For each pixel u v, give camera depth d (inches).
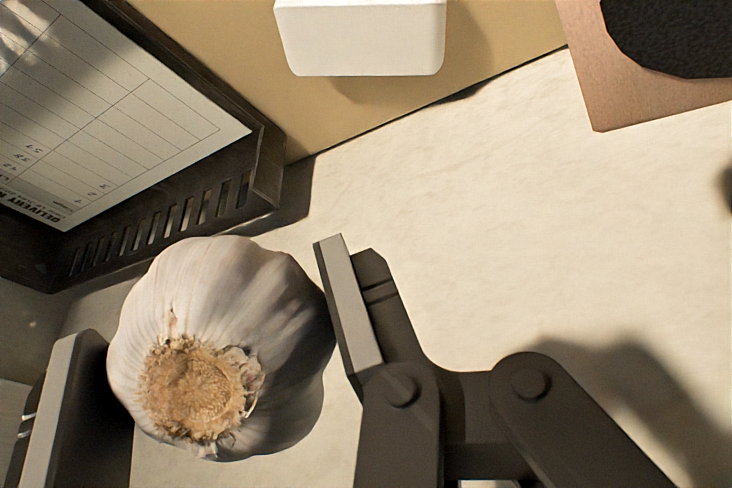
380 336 3.87
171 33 12.99
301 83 14.04
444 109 14.10
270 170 14.63
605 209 10.10
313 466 11.59
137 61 13.60
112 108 15.25
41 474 3.61
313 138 15.93
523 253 10.76
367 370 3.55
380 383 3.37
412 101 14.25
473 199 12.16
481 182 12.23
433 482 2.86
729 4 4.34
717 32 4.58
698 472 7.51
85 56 13.61
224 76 14.07
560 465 2.76
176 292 4.04
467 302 11.05
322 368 4.52
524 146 11.94
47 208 20.65
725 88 5.13
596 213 10.18
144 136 16.23
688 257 8.84
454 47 12.61
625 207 9.88
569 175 10.90
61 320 22.76
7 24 12.93
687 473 7.58
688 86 5.15
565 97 11.84
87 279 20.38
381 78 13.65
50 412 3.98
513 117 12.51
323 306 4.55
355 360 3.59
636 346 8.72
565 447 2.81
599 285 9.53
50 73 14.25
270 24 12.50
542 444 2.85
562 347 9.45
